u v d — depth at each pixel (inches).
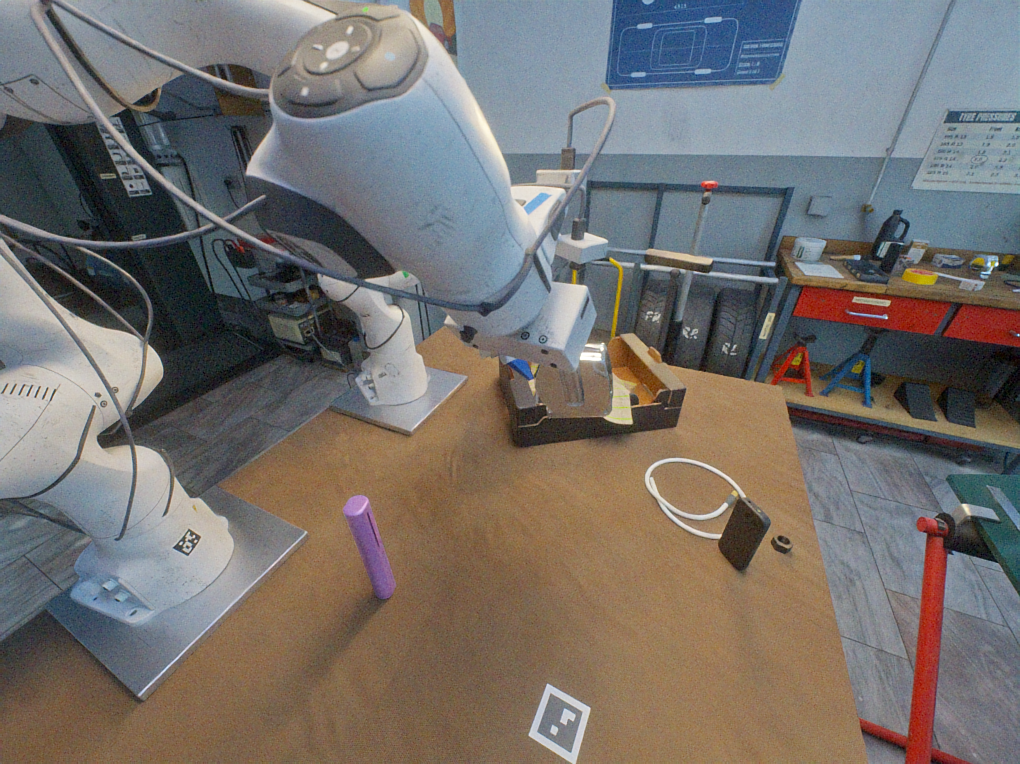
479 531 27.43
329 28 6.44
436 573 24.81
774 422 37.22
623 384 41.17
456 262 8.57
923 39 61.10
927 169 68.01
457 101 6.62
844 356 88.39
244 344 115.88
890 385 81.93
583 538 26.83
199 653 20.96
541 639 21.45
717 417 38.02
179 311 108.63
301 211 8.27
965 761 37.35
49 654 20.87
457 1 84.18
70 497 17.50
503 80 89.60
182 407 93.14
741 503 23.25
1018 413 79.46
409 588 24.00
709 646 20.99
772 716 18.34
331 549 26.35
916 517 63.48
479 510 28.98
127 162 91.90
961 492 26.49
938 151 66.36
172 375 100.74
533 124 91.63
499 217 8.32
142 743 17.72
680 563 25.14
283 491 30.76
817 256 74.48
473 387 43.19
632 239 95.21
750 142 76.75
